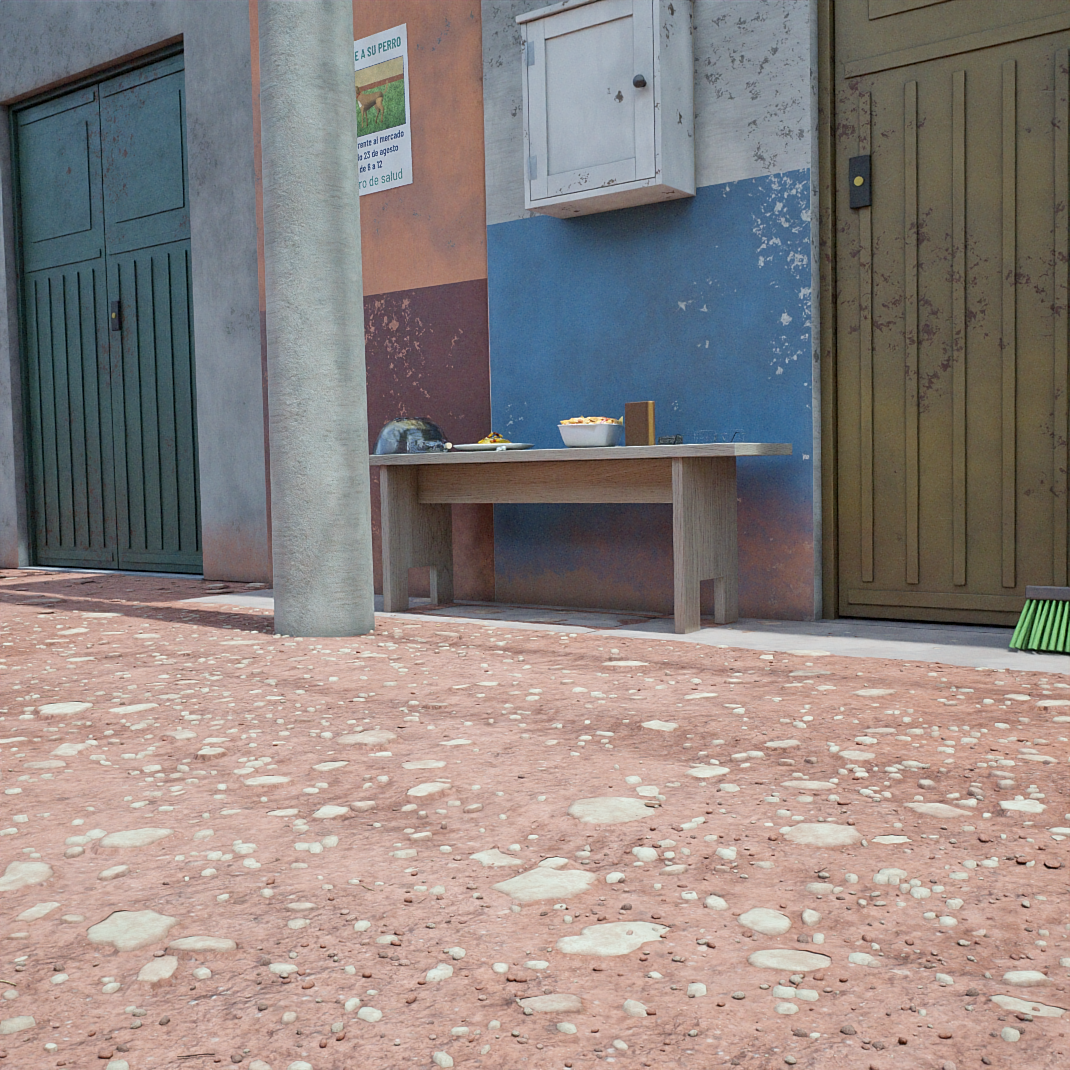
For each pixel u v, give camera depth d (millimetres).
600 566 3287
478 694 2080
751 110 2940
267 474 4087
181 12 4448
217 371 4439
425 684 2198
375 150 3694
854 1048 793
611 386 3232
